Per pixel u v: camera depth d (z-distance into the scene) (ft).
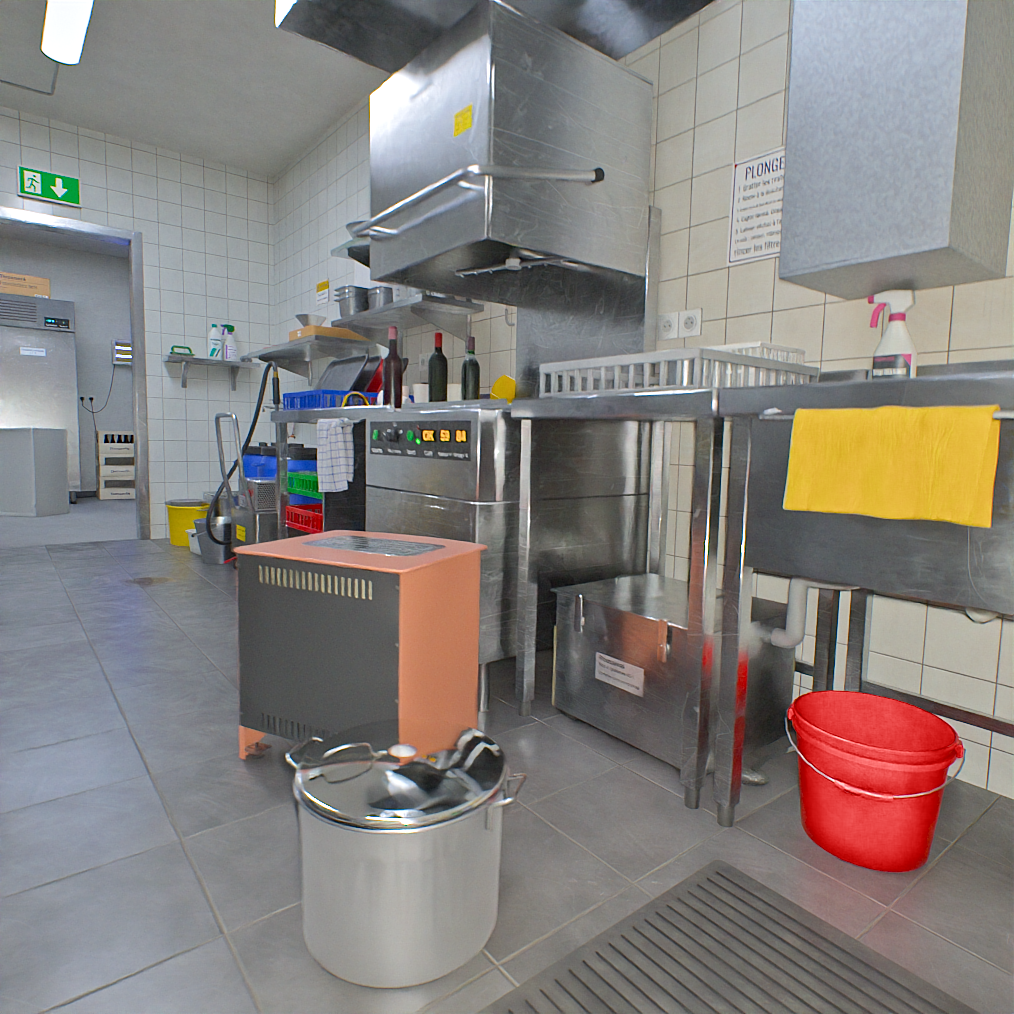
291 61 11.206
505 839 4.176
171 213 15.010
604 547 6.817
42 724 5.641
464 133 5.760
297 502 13.029
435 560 4.669
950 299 4.988
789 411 3.788
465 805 3.046
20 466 18.605
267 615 4.880
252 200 16.067
